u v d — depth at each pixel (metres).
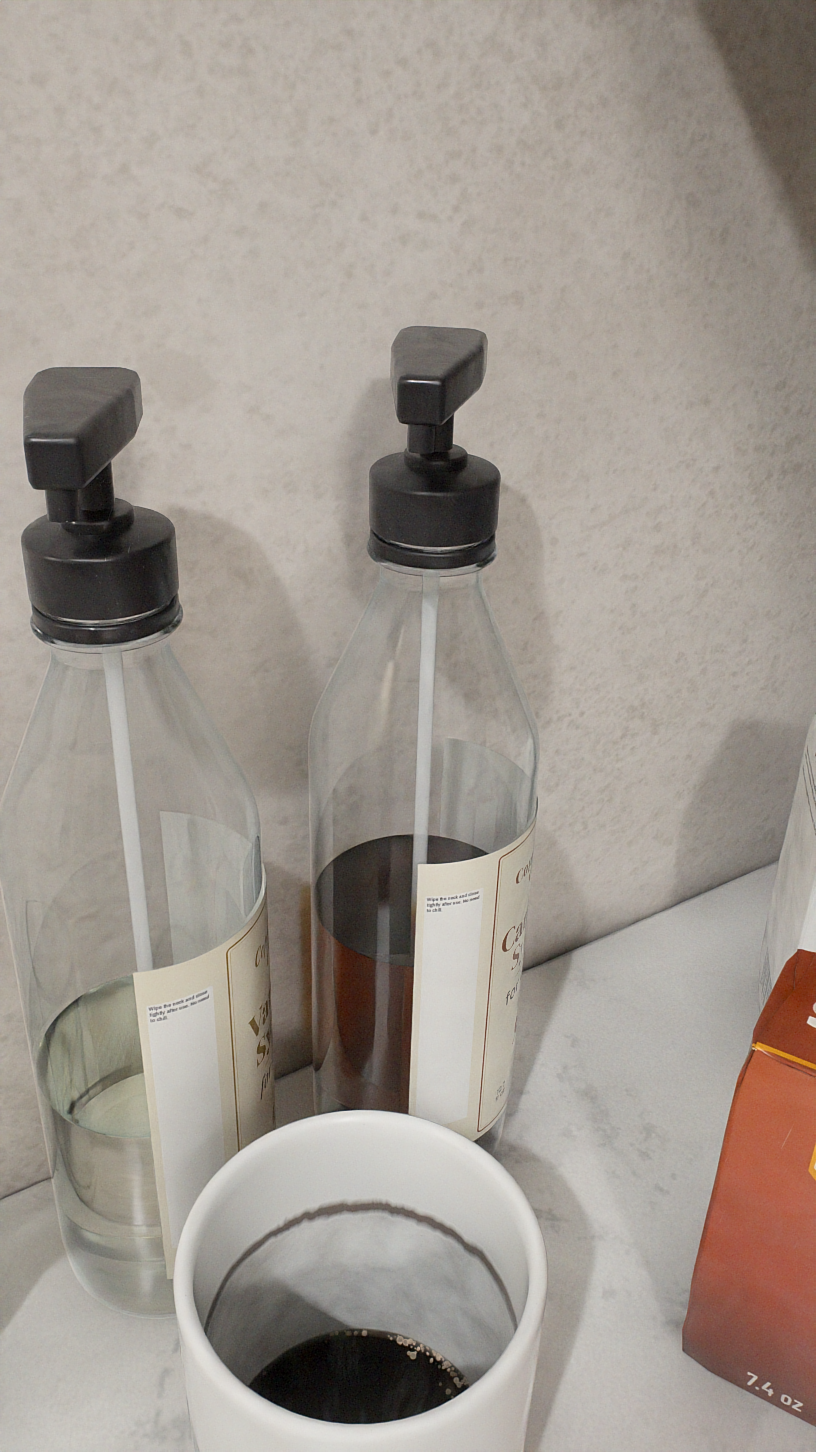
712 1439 0.331
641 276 0.371
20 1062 0.376
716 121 0.361
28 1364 0.345
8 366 0.283
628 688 0.453
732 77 0.357
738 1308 0.329
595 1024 0.466
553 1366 0.348
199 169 0.286
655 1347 0.354
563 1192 0.399
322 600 0.361
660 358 0.390
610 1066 0.447
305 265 0.311
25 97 0.260
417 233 0.324
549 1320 0.360
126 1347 0.350
